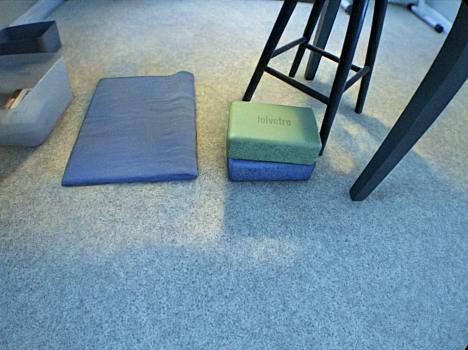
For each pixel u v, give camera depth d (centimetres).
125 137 75.8
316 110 90.5
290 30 133.0
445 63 36.0
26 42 93.4
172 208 63.0
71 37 118.0
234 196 66.2
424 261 57.4
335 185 70.3
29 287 49.0
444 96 39.2
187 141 73.8
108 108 83.6
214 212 63.0
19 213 59.2
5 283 48.8
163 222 60.6
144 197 64.5
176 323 47.6
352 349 45.8
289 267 55.6
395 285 53.8
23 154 70.8
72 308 47.5
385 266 56.5
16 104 78.0
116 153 71.8
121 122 79.8
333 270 55.6
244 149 60.4
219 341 46.1
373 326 48.4
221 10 145.4
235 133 59.0
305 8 158.4
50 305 47.4
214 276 53.6
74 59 104.6
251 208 64.3
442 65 36.7
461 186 72.9
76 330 45.2
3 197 61.6
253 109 64.8
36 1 127.6
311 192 68.4
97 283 51.0
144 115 82.3
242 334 47.1
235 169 64.1
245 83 98.2
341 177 72.1
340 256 57.7
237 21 136.0
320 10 74.9
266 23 136.7
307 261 56.7
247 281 53.3
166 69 101.5
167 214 61.9
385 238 61.0
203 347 45.3
